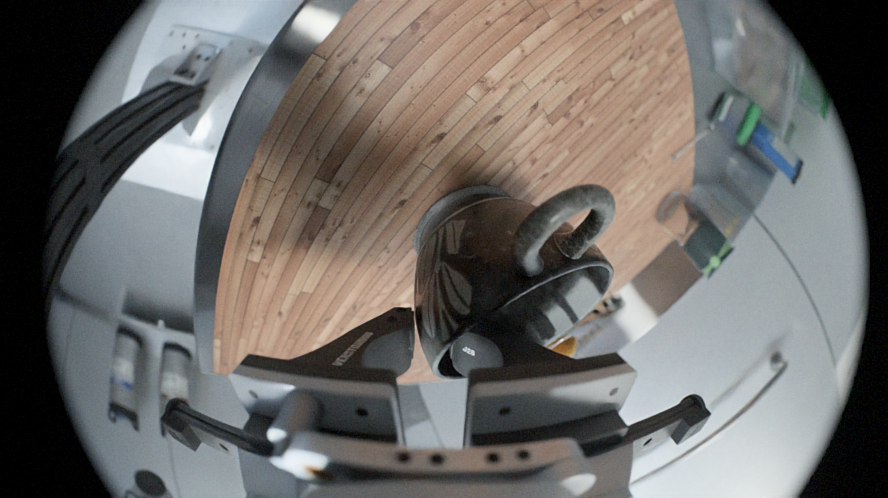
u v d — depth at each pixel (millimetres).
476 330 101
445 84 97
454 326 93
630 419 404
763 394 178
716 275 352
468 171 139
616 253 313
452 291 97
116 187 356
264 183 96
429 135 115
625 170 189
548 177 165
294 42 59
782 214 229
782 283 224
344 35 65
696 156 222
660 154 189
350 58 74
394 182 128
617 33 88
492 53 91
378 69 82
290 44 59
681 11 67
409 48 79
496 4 70
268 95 71
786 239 221
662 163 202
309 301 165
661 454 326
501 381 55
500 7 72
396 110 99
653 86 124
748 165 281
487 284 90
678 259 397
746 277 298
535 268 82
